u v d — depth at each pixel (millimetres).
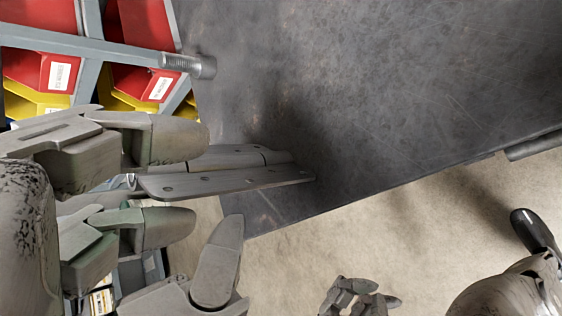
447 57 180
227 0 351
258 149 297
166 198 167
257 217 326
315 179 262
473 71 170
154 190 172
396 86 205
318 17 252
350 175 235
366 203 1226
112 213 156
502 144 162
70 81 661
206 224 2237
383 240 1177
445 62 181
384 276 1180
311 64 260
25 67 663
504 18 159
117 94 820
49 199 87
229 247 119
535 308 495
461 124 176
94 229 144
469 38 171
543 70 148
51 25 599
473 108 171
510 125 159
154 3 806
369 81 220
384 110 212
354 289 414
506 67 159
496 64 162
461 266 974
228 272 107
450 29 178
